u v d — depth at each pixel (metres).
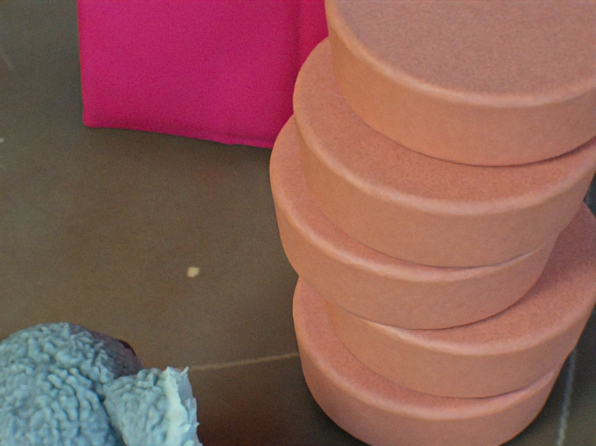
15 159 1.072
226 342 0.970
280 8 1.002
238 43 1.026
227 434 0.924
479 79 0.750
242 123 1.069
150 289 0.997
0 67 1.134
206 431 0.925
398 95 0.760
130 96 1.067
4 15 1.173
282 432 0.926
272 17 1.008
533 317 0.855
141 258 1.015
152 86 1.058
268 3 1.000
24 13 1.175
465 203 0.768
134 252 1.018
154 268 1.009
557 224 0.806
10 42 1.153
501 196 0.771
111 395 0.707
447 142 0.769
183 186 1.059
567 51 0.766
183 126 1.081
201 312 0.986
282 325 0.981
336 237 0.820
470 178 0.779
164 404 0.695
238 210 1.046
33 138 1.086
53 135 1.089
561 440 0.928
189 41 1.027
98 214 1.040
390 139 0.788
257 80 1.043
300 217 0.829
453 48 0.765
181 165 1.073
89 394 0.706
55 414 0.701
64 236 1.026
